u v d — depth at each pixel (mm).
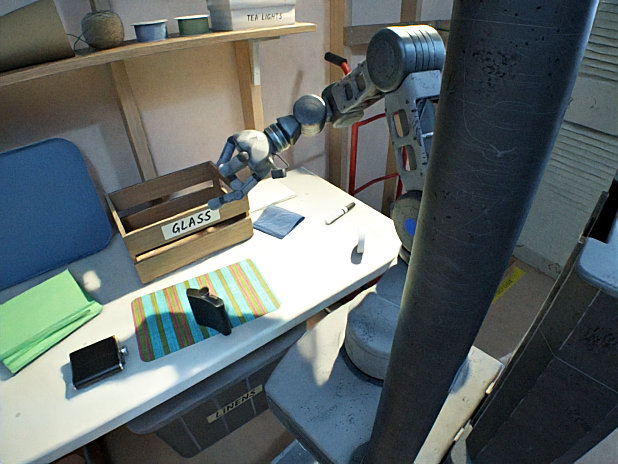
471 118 129
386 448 311
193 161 1219
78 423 578
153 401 637
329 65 1366
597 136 1420
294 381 526
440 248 168
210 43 777
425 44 490
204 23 805
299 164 1522
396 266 613
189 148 1187
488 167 134
